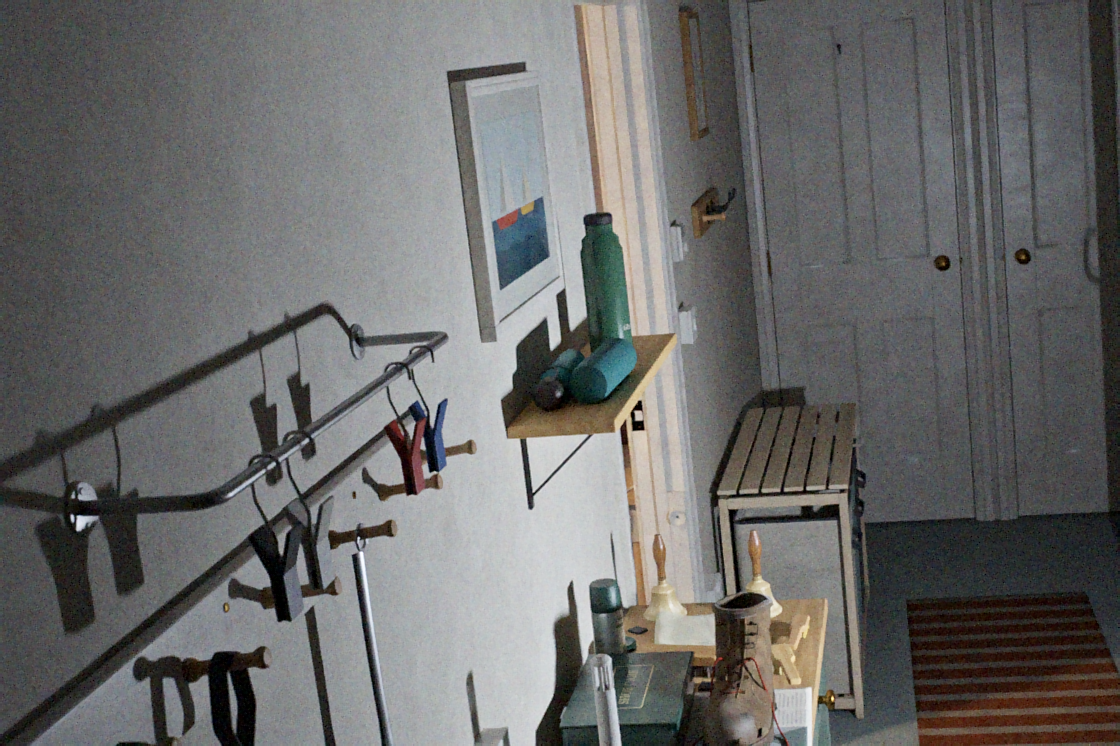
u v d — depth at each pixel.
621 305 2.614
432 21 2.046
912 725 4.272
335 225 1.653
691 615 2.915
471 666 2.030
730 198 4.520
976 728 4.208
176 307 1.285
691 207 4.346
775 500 4.251
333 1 1.690
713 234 4.807
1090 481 5.809
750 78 5.703
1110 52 5.453
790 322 5.893
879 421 5.913
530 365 2.441
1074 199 5.600
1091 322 5.682
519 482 2.329
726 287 5.049
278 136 1.518
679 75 4.296
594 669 2.032
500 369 2.265
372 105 1.793
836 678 4.370
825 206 5.779
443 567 1.941
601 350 2.429
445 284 2.027
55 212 1.113
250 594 1.345
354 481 1.606
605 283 2.597
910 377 5.864
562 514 2.588
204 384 1.326
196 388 1.311
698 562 3.974
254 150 1.460
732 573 4.322
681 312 3.944
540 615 2.401
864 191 5.727
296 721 1.469
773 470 4.414
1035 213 5.634
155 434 1.236
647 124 3.719
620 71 3.691
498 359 2.258
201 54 1.362
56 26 1.130
